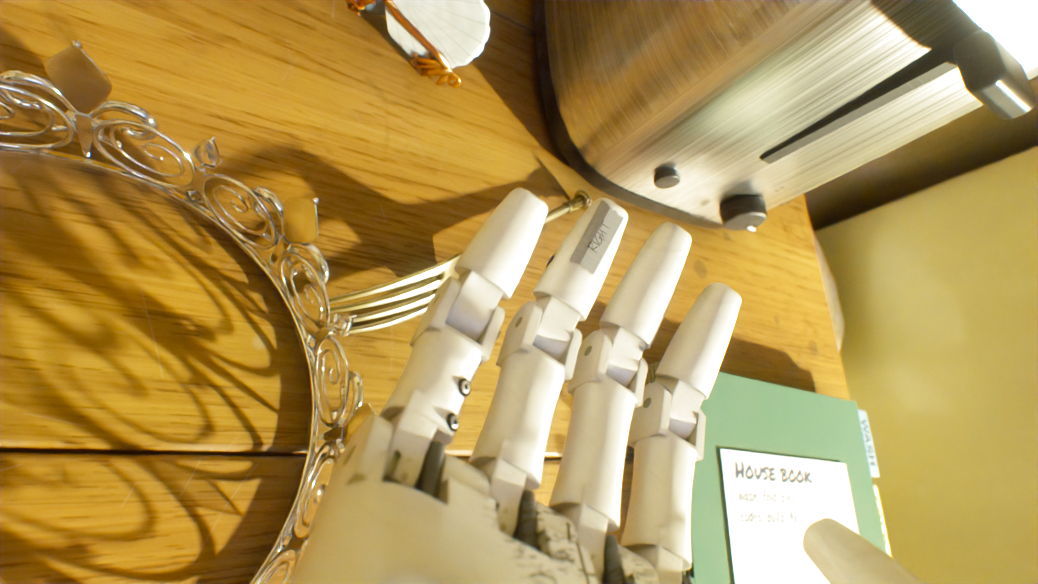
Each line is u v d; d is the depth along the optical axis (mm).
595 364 129
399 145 240
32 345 153
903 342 843
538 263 263
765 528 264
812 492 292
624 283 140
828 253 965
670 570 111
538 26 301
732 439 272
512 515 97
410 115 248
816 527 115
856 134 247
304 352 189
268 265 191
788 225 405
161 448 163
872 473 336
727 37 209
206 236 186
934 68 204
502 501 98
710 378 139
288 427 182
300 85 223
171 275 177
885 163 898
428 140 249
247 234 194
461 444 214
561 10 283
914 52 203
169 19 202
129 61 190
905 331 843
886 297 874
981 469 739
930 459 789
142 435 161
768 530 264
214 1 214
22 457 146
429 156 247
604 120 259
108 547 149
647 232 314
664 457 126
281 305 193
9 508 141
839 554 109
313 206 155
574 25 271
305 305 197
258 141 206
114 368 162
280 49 223
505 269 119
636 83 240
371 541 71
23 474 144
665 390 136
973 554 731
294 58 225
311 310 198
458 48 242
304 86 224
